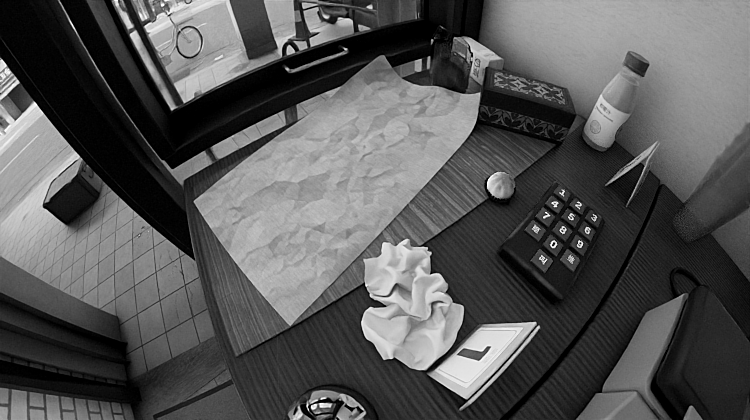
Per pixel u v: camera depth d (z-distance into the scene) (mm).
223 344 233
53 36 134
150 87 319
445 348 209
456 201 317
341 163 366
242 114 390
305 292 262
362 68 459
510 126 381
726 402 62
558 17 352
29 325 460
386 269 247
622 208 290
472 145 373
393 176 346
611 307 218
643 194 300
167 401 837
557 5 339
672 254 235
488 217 303
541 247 251
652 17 206
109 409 646
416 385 206
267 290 265
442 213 308
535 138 377
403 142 383
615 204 296
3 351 304
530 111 346
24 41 109
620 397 129
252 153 398
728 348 84
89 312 861
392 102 447
